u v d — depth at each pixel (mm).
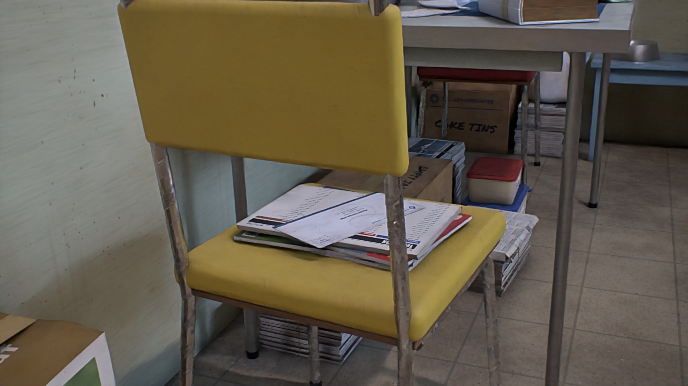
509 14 1187
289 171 2020
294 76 797
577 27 1113
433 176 1997
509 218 2033
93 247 1295
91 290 1302
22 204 1132
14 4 1078
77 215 1249
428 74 2496
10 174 1104
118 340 1389
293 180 2050
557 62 1187
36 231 1165
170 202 985
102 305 1335
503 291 1867
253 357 1632
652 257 2077
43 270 1188
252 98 837
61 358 797
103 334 829
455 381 1534
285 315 986
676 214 2378
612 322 1744
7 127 1089
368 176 2011
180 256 1023
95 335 825
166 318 1532
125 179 1359
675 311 1786
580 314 1784
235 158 1476
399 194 809
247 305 1014
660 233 2236
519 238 1907
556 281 1308
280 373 1579
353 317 920
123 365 1411
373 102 765
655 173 2773
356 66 755
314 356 1482
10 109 1091
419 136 2588
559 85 2951
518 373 1556
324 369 1589
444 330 1730
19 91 1103
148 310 1469
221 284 1010
